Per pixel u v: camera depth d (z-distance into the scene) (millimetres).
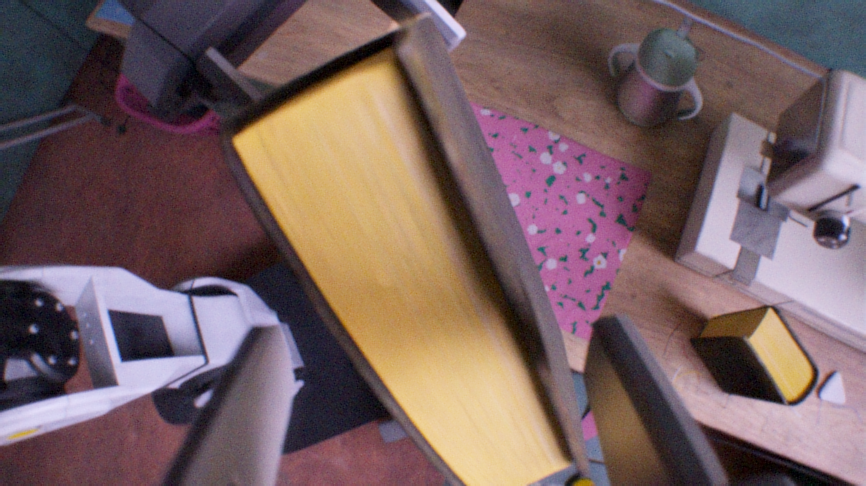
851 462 463
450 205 111
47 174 1620
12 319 347
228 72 151
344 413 1125
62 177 1601
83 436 1372
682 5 614
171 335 628
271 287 1211
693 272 541
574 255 563
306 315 1185
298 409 1140
